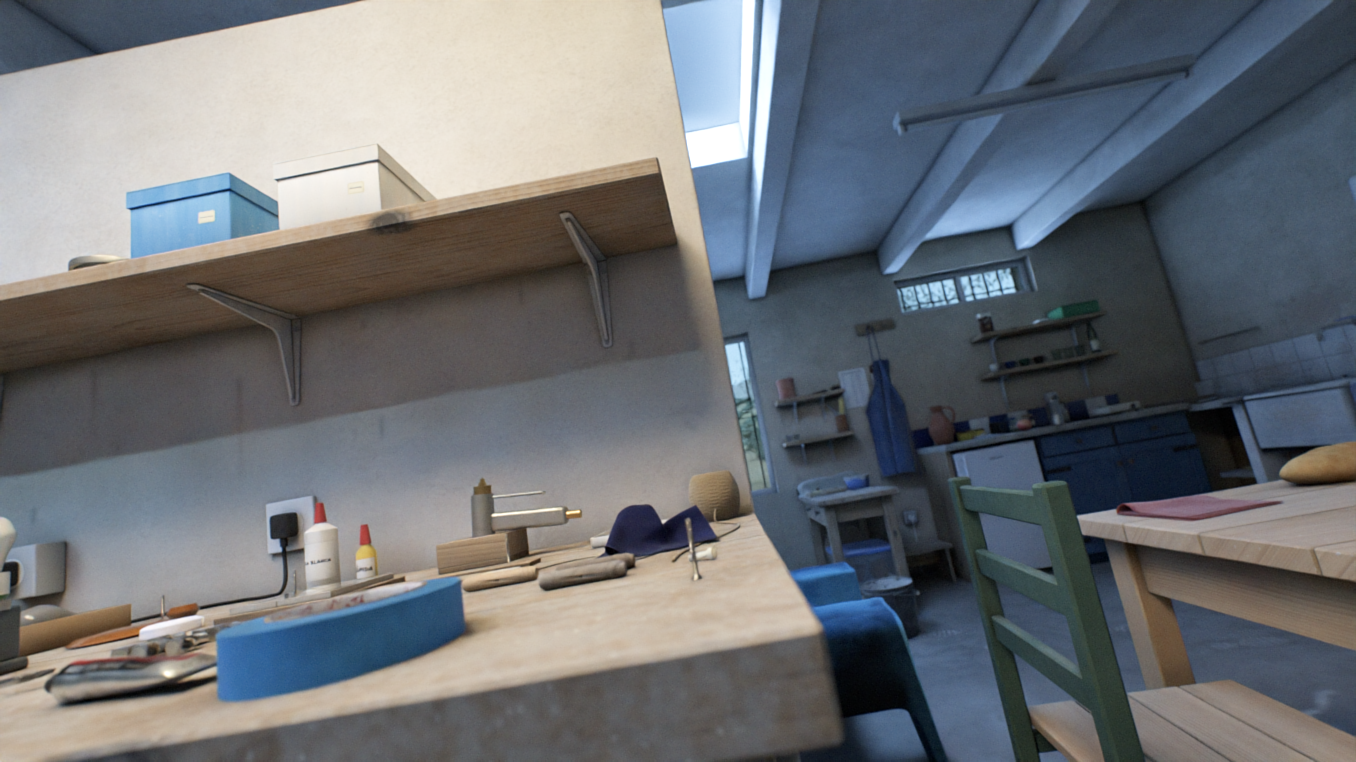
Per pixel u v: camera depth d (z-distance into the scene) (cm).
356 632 27.9
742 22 225.8
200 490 97.0
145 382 100.7
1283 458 328.2
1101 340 436.1
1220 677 192.1
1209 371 417.0
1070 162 359.8
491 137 104.7
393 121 106.4
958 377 437.6
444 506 94.1
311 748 22.7
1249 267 373.8
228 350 100.8
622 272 99.0
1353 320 310.5
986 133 267.4
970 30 225.2
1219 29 252.7
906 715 204.9
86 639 64.8
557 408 95.7
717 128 290.4
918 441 430.8
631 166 76.0
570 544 89.5
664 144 102.5
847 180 330.8
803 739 21.7
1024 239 437.4
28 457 99.7
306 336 100.4
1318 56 288.9
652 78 104.8
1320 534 74.9
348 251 81.2
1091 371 432.7
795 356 447.5
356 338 99.8
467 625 35.8
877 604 179.1
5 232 107.2
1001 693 104.1
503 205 76.4
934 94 262.9
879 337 446.1
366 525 87.1
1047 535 74.1
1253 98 319.9
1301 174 332.7
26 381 102.0
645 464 93.4
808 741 21.7
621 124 103.6
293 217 78.5
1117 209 452.0
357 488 95.5
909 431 433.1
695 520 62.0
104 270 77.9
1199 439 413.5
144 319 91.0
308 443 97.2
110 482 98.1
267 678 26.6
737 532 62.6
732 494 83.3
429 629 30.5
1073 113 301.5
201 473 97.4
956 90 262.9
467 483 94.6
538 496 93.5
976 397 434.4
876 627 163.9
